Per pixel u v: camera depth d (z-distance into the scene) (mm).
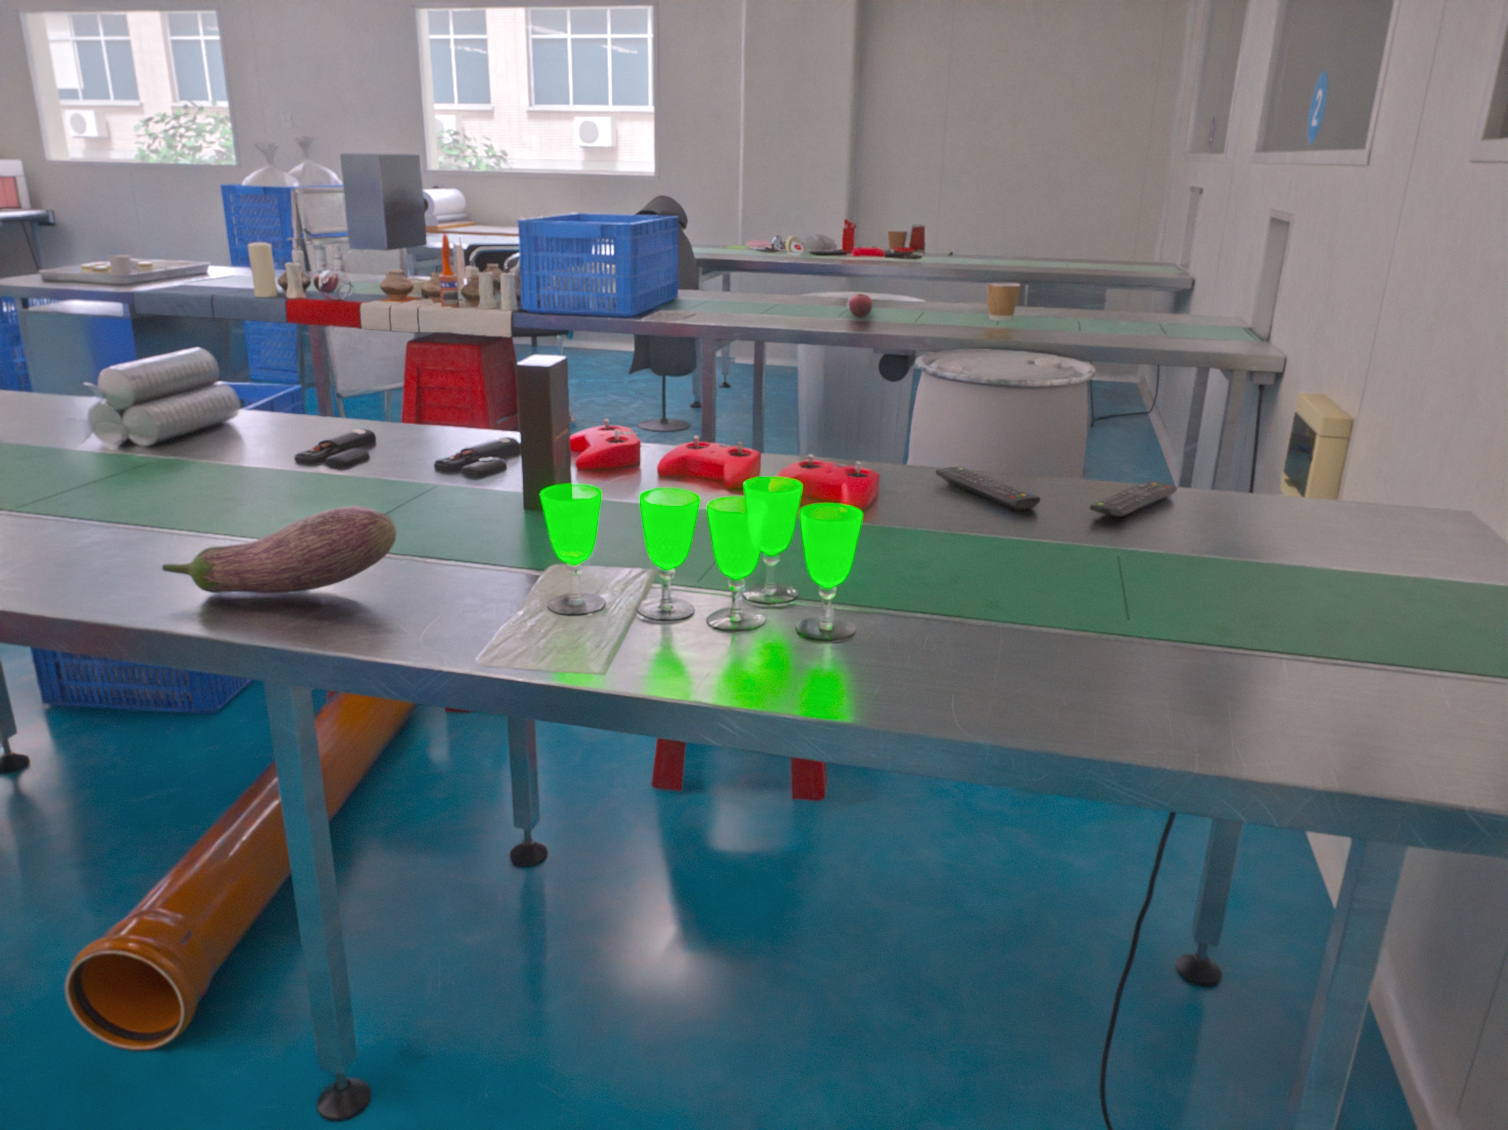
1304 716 1063
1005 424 2777
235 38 7495
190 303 3823
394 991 1783
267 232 6057
